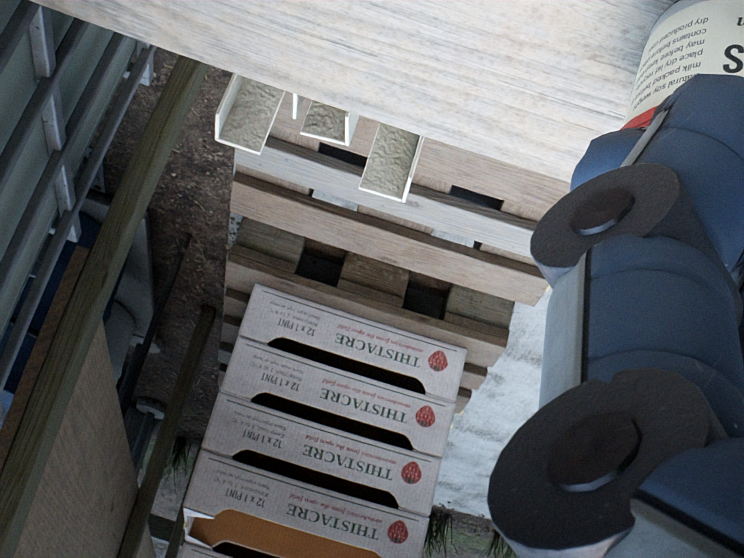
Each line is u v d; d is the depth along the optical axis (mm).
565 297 97
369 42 472
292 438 2018
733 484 65
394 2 450
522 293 2034
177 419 2489
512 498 74
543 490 73
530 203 1789
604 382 82
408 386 2474
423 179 1824
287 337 2142
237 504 1900
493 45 462
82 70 1146
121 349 2703
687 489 66
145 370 3192
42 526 1405
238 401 2025
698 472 68
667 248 98
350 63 485
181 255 2359
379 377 2460
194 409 3393
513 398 2814
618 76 465
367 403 2117
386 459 2059
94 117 1251
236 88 1108
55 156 1076
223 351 2525
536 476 75
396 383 2471
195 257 2489
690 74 385
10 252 996
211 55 496
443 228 1892
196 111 2010
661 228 101
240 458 2255
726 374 87
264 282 2180
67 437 1460
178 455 3616
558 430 79
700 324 89
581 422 78
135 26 488
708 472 67
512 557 3922
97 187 2293
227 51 492
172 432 2463
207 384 3172
